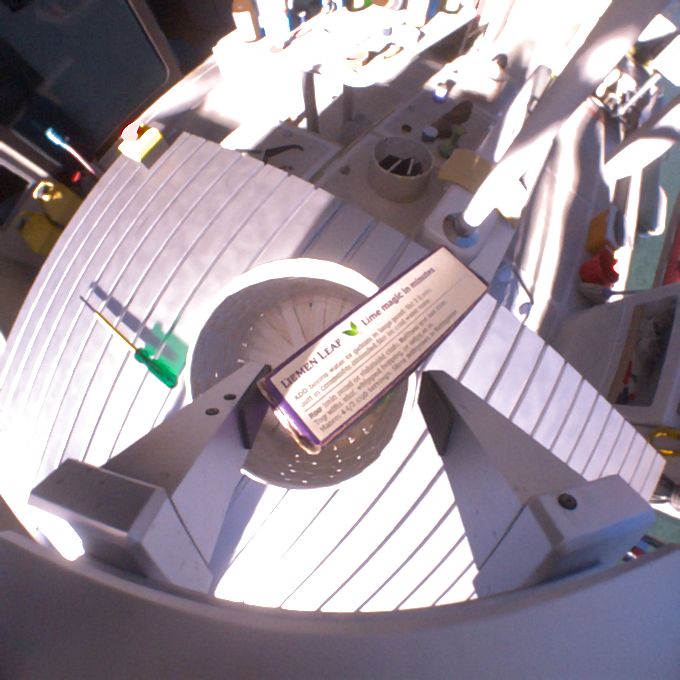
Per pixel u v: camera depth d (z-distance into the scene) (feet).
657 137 3.364
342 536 1.153
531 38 5.680
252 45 2.316
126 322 1.227
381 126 3.108
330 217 1.317
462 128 2.590
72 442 1.133
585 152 4.929
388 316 0.300
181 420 0.190
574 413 1.192
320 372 0.275
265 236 1.284
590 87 0.473
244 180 1.326
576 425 1.184
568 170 4.802
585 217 4.639
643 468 1.142
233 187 1.321
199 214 1.301
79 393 1.172
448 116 2.938
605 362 2.640
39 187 2.884
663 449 1.441
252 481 1.146
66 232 1.300
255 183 1.323
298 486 0.704
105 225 1.301
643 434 1.707
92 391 1.176
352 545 1.111
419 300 0.309
